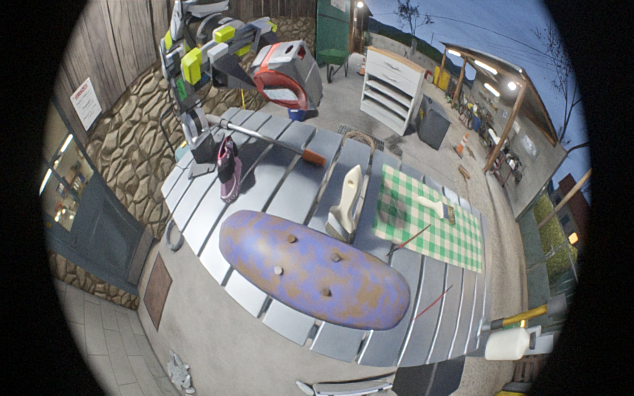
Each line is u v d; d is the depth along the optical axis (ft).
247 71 5.134
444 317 0.539
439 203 1.091
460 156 5.860
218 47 0.331
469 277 0.650
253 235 0.637
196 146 1.164
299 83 0.448
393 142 5.789
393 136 6.038
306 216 1.092
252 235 0.637
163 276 2.220
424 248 0.910
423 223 1.032
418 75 3.873
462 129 8.707
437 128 5.193
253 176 1.264
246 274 0.588
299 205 1.126
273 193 1.208
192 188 1.164
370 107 6.563
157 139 2.337
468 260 0.749
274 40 0.508
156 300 1.597
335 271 0.538
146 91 1.335
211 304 2.351
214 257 0.848
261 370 1.617
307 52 0.402
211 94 3.963
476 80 9.237
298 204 1.131
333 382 1.539
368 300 0.503
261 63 0.408
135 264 1.536
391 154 5.354
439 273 0.772
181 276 2.497
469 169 5.423
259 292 0.768
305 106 0.590
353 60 14.947
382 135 5.997
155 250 2.586
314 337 0.660
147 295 1.458
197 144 1.170
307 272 0.530
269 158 1.384
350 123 6.316
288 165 1.340
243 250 0.618
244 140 1.540
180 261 2.740
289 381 1.529
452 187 4.574
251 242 0.620
